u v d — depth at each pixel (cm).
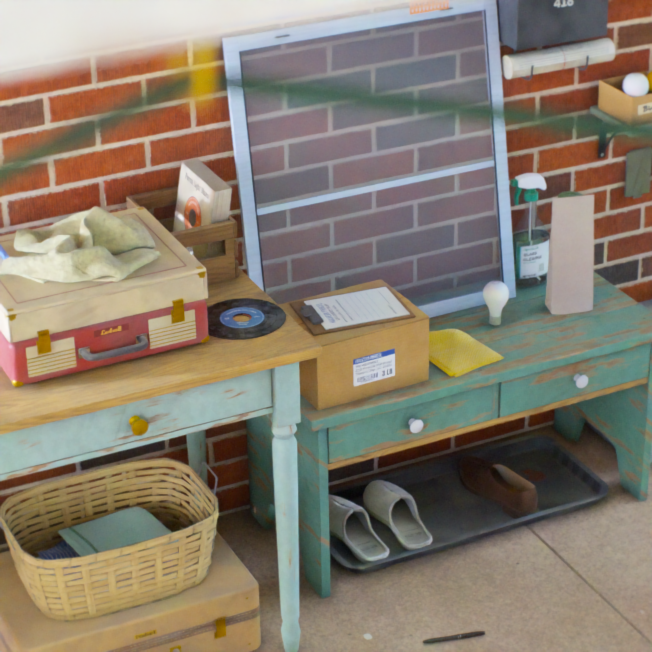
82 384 349.9
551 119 51.0
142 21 37.1
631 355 423.8
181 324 357.5
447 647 396.1
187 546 381.3
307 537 413.1
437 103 49.2
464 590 414.6
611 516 439.6
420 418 404.1
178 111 394.6
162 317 355.1
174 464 402.6
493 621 404.0
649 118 430.3
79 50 36.8
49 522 398.6
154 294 352.4
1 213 386.3
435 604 410.2
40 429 345.5
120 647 380.4
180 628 385.3
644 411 434.3
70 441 349.4
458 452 467.4
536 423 475.6
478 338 420.8
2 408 342.4
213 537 387.7
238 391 361.5
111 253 359.6
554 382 416.8
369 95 48.2
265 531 437.7
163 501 434.8
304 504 410.3
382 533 435.3
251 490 440.6
